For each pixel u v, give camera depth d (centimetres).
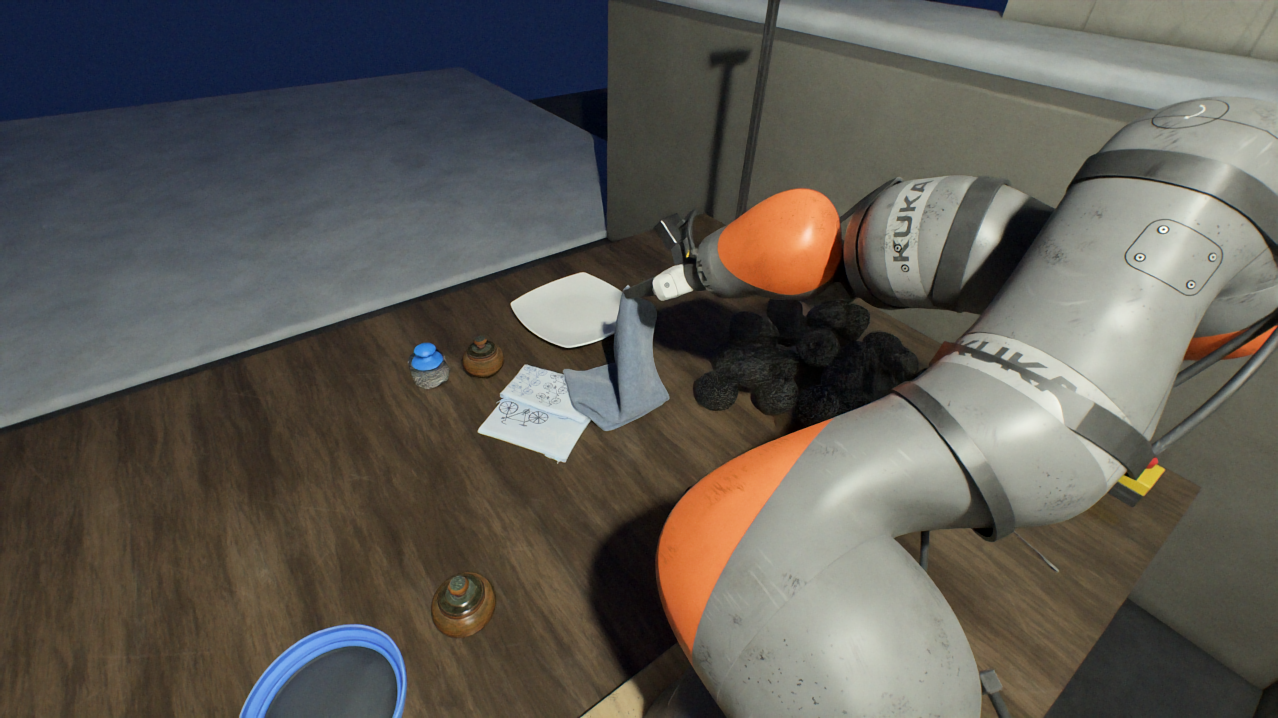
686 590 40.1
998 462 37.0
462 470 98.8
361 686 71.2
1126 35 173.3
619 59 258.5
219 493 93.5
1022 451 36.6
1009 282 43.9
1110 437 36.1
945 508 39.8
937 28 175.8
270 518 90.1
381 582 82.4
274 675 70.6
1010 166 147.6
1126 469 38.1
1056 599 83.6
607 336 127.0
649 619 79.4
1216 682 144.0
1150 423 37.2
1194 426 39.7
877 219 58.7
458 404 111.4
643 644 76.7
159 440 101.9
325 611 78.9
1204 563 143.3
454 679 72.6
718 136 226.0
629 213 294.3
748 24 211.8
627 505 94.2
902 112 165.0
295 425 105.7
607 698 69.9
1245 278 38.5
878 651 32.9
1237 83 129.4
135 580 81.5
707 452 103.7
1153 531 93.4
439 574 83.7
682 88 232.9
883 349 119.2
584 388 112.1
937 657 33.6
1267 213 35.8
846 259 63.8
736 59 206.0
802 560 36.4
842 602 34.4
